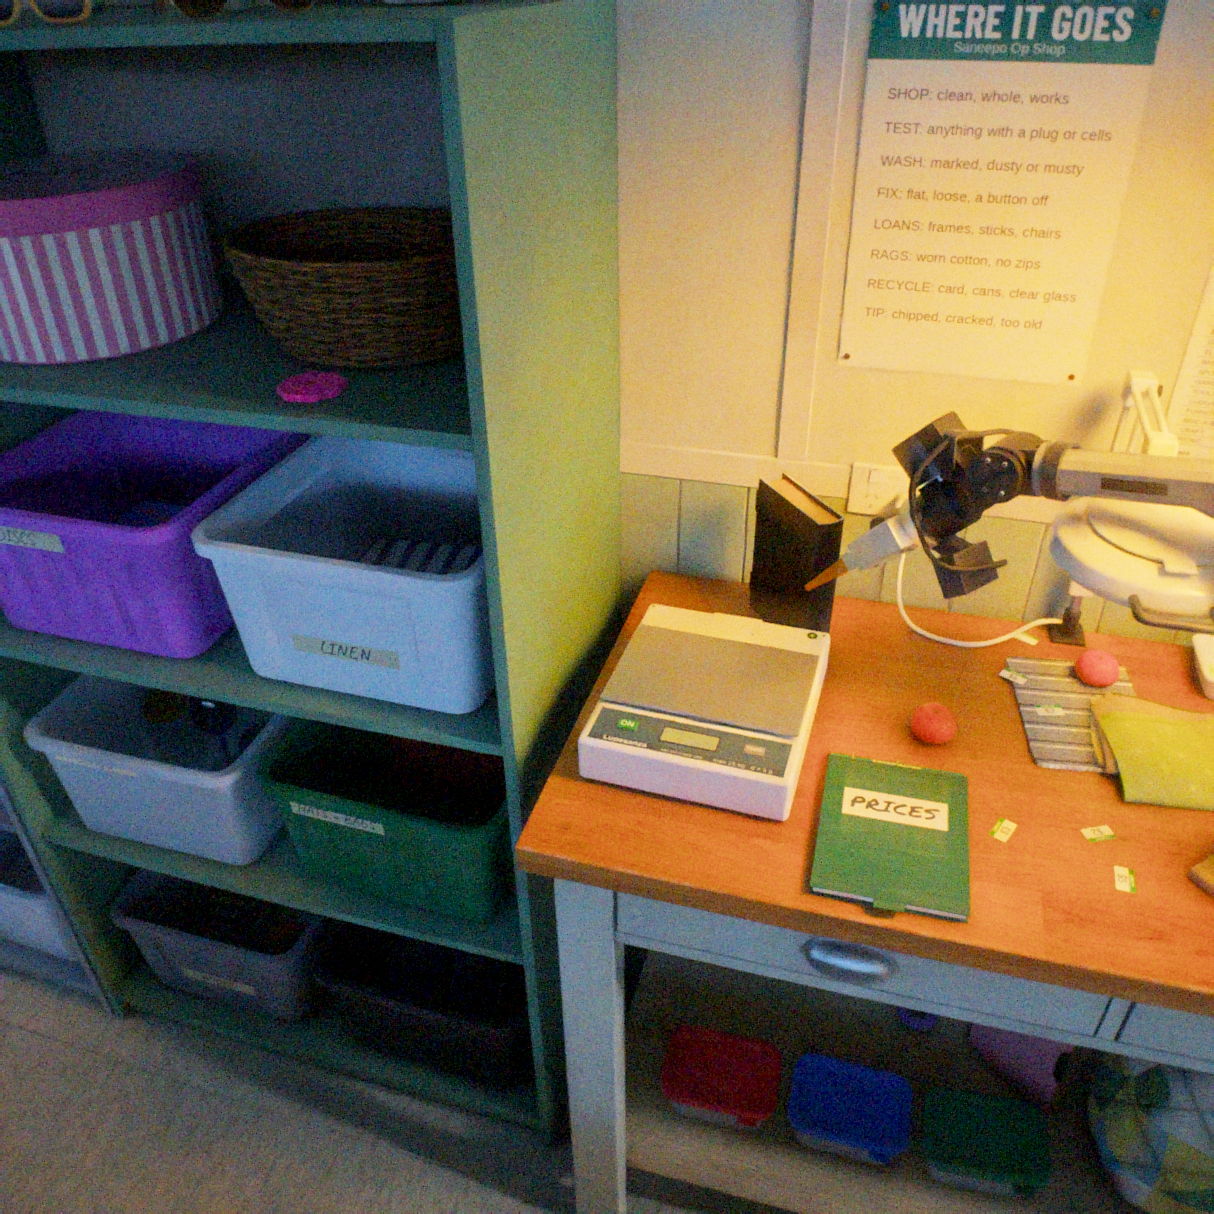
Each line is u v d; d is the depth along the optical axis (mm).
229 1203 1615
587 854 1057
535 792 1292
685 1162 1509
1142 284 1143
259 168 1370
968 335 1229
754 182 1207
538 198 1000
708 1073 1556
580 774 1145
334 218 1256
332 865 1506
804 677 1183
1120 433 1184
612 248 1269
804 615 1304
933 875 1005
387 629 1200
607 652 1555
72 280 1136
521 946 1440
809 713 1149
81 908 1751
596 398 1299
